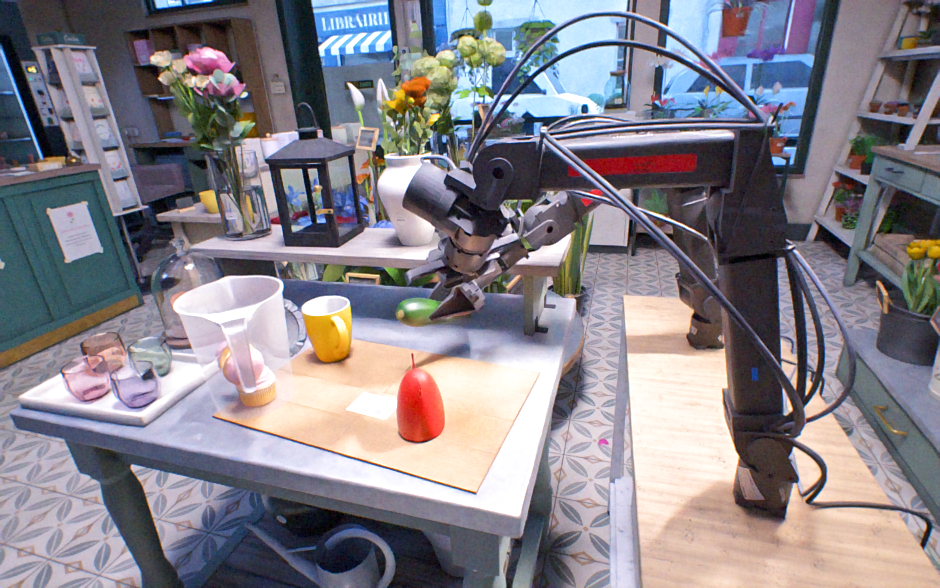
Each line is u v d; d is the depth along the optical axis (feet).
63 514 5.223
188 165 14.887
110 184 10.494
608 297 9.677
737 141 1.456
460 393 2.655
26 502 5.414
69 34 9.578
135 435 2.495
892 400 5.389
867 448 5.480
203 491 5.423
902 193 10.603
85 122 10.024
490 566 2.237
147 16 15.301
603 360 7.508
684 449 2.313
